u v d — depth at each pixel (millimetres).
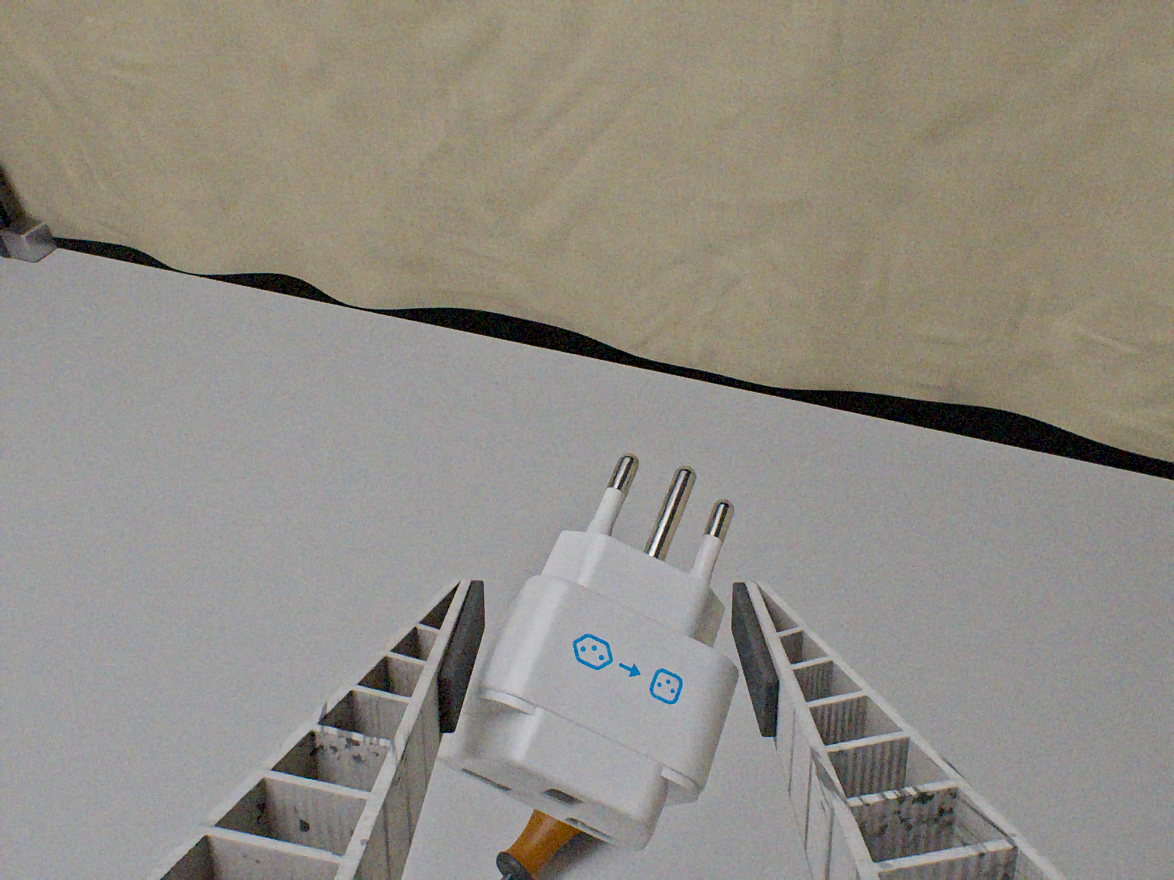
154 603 508
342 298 720
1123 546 508
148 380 659
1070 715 433
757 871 387
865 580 499
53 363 680
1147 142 461
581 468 573
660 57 512
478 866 394
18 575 527
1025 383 577
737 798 411
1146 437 552
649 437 591
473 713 143
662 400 618
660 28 502
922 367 590
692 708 132
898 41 462
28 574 527
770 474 562
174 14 622
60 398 649
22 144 762
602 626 134
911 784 103
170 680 470
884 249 542
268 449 599
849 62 473
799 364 606
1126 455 949
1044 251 519
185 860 84
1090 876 378
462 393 633
